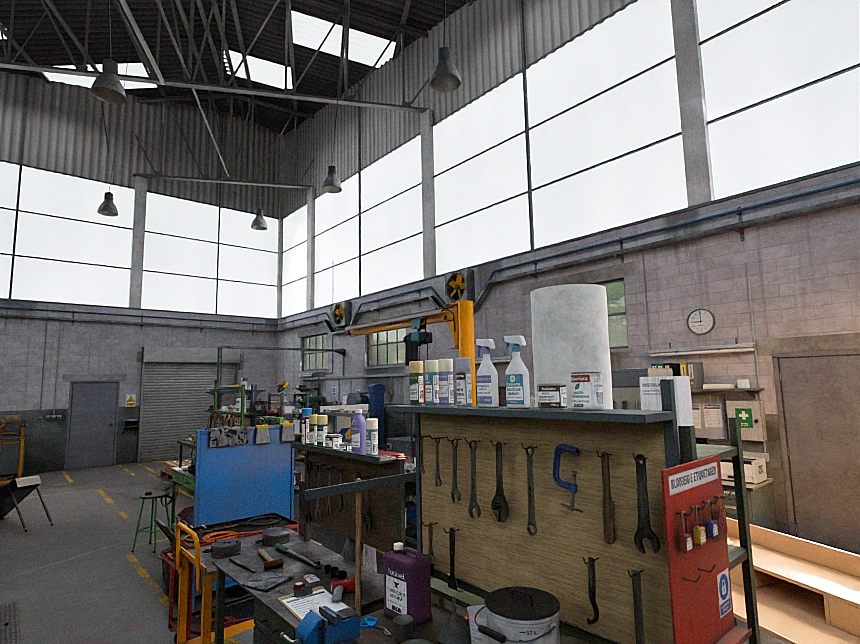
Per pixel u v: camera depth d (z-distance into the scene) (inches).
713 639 55.28
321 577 102.56
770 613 91.68
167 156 559.15
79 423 477.24
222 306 581.87
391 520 100.73
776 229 219.96
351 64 490.38
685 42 255.77
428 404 85.04
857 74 205.92
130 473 438.60
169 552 143.00
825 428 202.58
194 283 564.15
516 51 351.83
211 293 575.24
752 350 219.08
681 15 258.23
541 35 334.91
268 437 182.99
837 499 198.29
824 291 205.60
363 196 494.41
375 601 91.31
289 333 592.09
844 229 201.92
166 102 550.74
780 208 219.31
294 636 83.00
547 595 64.66
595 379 61.90
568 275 300.42
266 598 92.90
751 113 235.04
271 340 611.24
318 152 576.76
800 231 213.19
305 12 432.14
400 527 97.87
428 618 81.04
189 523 225.59
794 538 105.20
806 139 217.90
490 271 349.67
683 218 250.83
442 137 407.08
